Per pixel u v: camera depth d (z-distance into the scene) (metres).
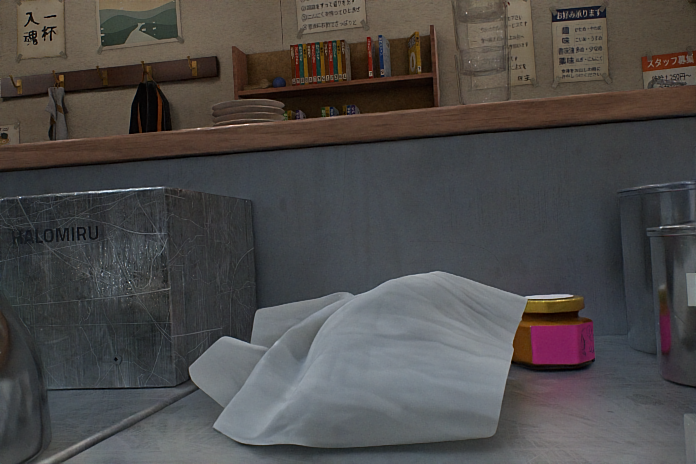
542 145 0.806
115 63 3.418
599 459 0.359
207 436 0.447
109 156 0.875
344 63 3.089
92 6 3.439
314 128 0.831
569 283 0.800
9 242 0.643
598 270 0.795
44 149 0.890
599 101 0.776
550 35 3.072
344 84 3.066
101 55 3.431
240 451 0.410
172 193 0.631
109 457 0.413
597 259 0.795
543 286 0.805
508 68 3.097
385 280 0.836
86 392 0.618
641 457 0.359
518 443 0.395
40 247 0.637
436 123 0.806
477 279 0.818
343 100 3.219
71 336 0.632
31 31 3.487
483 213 0.817
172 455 0.410
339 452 0.397
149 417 0.509
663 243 0.524
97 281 0.628
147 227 0.620
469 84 3.131
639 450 0.370
